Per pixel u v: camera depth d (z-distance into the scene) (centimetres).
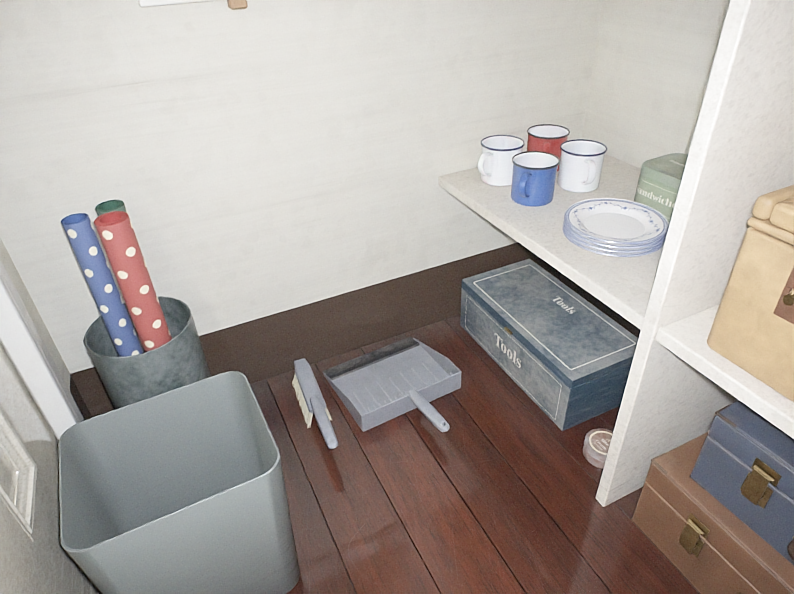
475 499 100.0
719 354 70.0
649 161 101.3
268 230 109.5
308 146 104.3
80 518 72.0
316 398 112.8
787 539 71.2
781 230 58.4
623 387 113.8
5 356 77.0
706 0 96.4
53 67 81.3
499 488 101.7
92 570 64.8
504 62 113.5
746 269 63.0
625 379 112.5
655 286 72.5
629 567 88.7
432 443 110.9
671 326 74.9
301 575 89.7
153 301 91.2
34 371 80.2
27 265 93.4
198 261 106.4
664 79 108.2
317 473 106.0
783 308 59.8
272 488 72.0
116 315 92.4
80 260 85.8
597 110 126.1
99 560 64.0
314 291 121.7
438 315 142.4
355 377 126.8
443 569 89.7
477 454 108.2
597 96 124.9
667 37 105.1
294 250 114.3
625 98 118.0
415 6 99.8
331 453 109.8
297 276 117.9
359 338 134.5
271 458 80.7
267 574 81.7
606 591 85.8
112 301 90.9
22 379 81.4
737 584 77.4
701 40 99.2
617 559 89.9
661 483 85.8
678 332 73.8
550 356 109.8
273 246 111.8
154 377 93.2
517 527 95.2
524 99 120.2
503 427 113.5
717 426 75.8
